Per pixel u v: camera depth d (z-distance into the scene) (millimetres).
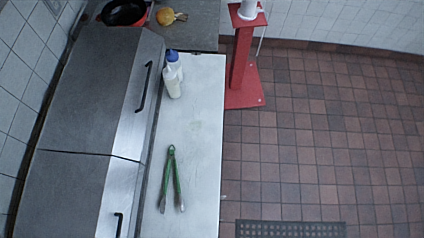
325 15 1959
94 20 1287
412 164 1890
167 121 1018
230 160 1893
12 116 858
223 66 1144
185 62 1151
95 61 934
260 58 2320
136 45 970
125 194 774
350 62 2328
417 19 1842
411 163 1891
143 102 860
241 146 1944
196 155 958
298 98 2138
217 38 1235
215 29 1262
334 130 2012
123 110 847
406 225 1676
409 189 1796
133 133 853
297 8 1922
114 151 785
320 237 1652
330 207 1746
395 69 2312
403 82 2246
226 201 1759
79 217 690
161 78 1105
